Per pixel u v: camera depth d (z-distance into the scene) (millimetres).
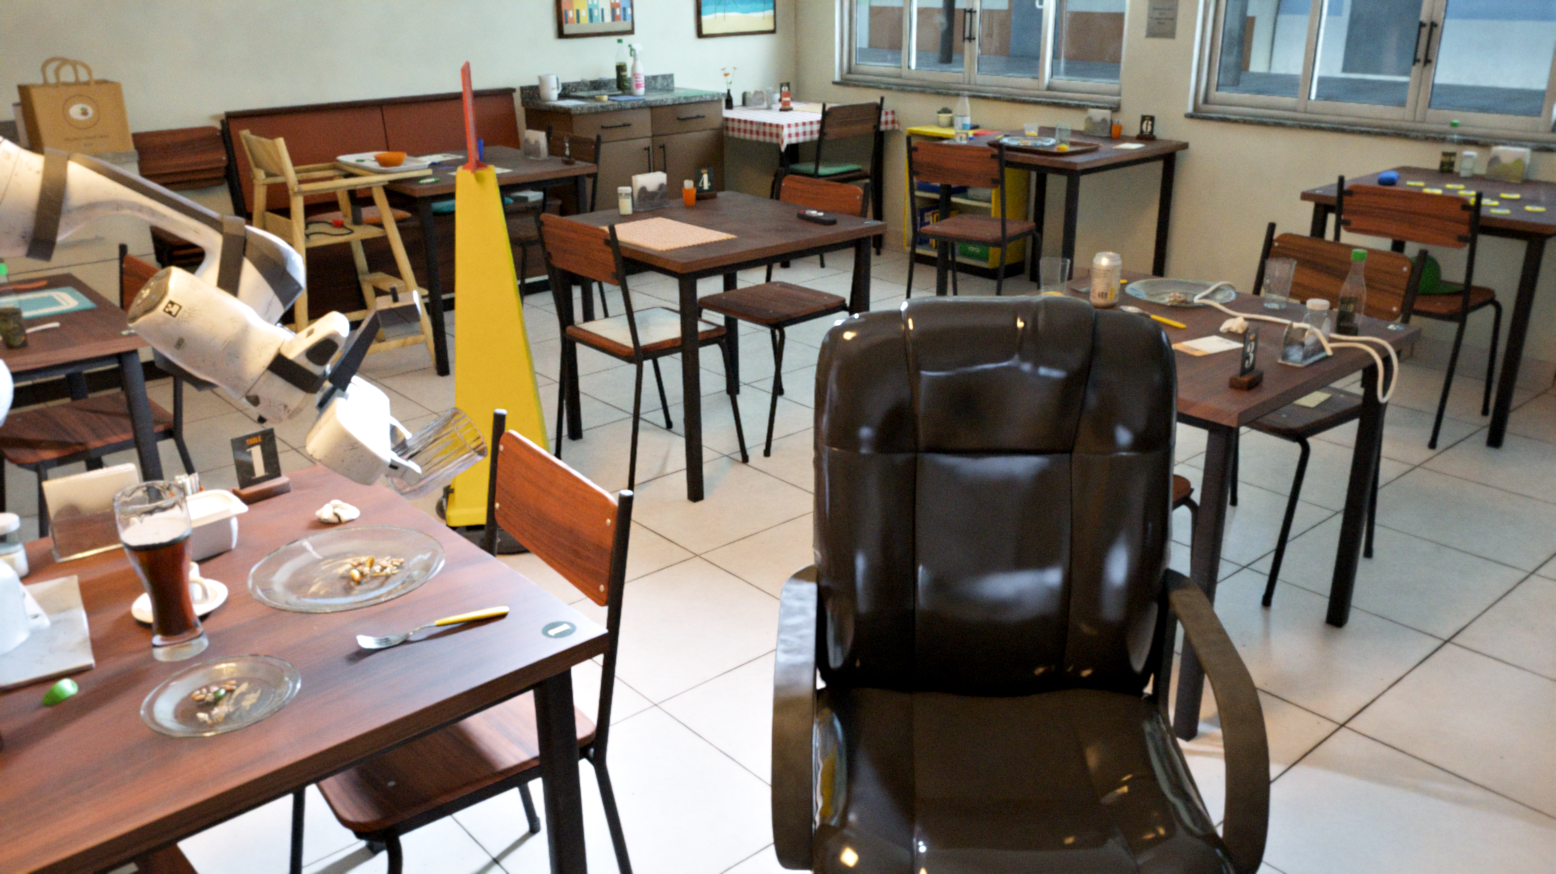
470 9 5931
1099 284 2943
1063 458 1782
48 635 1563
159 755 1339
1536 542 3450
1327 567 3327
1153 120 5517
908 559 1791
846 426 1758
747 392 4720
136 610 1610
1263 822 1516
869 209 7152
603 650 1577
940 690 1892
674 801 2443
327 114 5578
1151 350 1729
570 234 3687
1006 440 1774
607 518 1786
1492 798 2418
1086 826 1520
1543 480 3848
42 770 1317
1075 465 1777
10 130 4826
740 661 2923
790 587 1816
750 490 3856
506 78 6145
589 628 1580
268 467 1980
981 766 1709
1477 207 3810
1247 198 5398
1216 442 2372
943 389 1738
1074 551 1782
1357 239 5082
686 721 2697
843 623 1795
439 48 5882
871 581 1776
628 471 4011
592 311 5329
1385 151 4914
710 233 3805
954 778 1678
